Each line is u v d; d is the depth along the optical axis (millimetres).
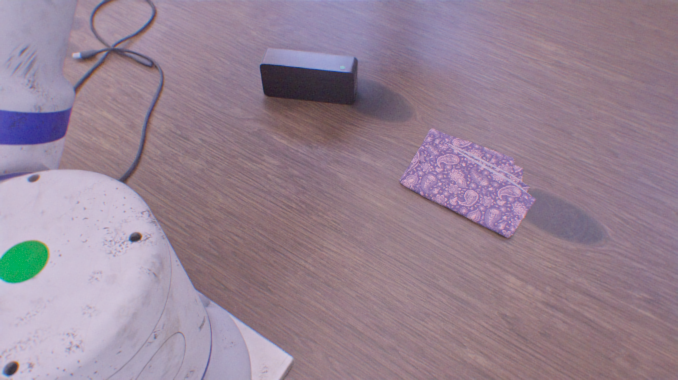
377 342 580
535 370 562
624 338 584
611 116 799
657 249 655
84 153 749
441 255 648
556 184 718
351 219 681
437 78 851
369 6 974
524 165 738
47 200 332
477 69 865
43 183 340
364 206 694
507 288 621
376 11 965
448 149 745
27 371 267
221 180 720
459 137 771
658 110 807
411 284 624
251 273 632
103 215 325
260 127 782
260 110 804
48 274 300
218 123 787
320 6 974
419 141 766
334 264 640
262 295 615
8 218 323
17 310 286
